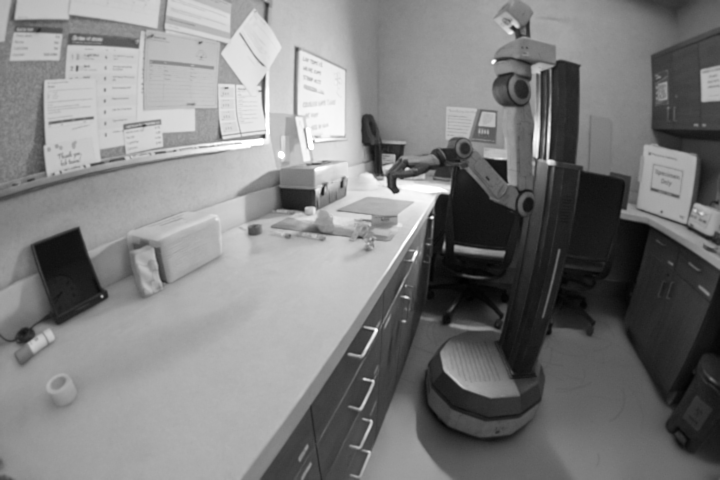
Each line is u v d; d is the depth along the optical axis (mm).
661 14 1330
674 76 1267
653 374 1251
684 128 1265
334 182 1413
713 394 632
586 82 1872
